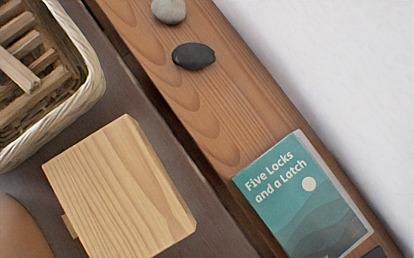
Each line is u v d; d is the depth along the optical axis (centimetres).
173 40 49.1
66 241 40.7
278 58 42.0
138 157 36.2
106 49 44.5
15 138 42.1
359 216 42.7
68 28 37.6
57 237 40.8
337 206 41.4
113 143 36.5
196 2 50.0
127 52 87.6
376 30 23.0
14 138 42.0
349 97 32.4
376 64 25.4
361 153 37.5
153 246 34.8
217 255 40.3
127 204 35.5
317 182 41.9
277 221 41.3
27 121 42.3
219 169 46.1
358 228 41.0
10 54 39.7
